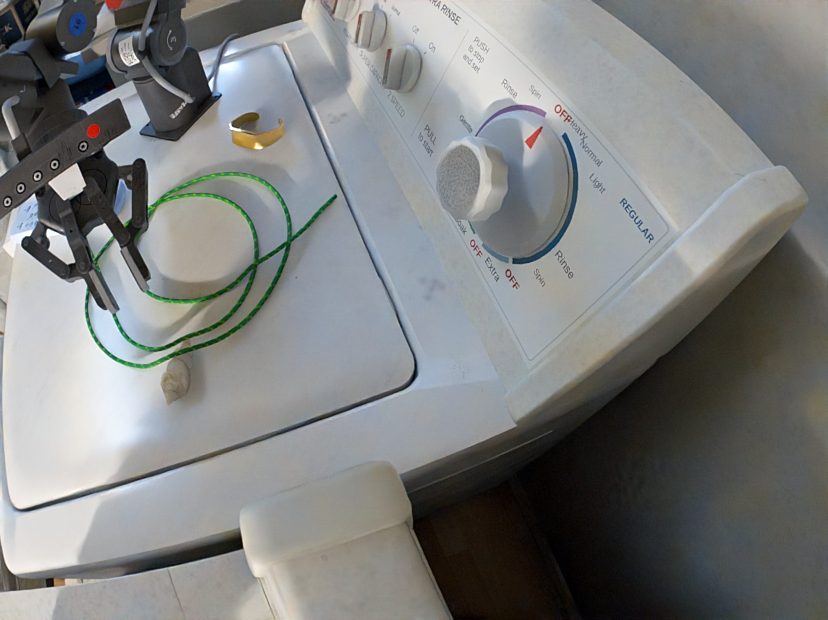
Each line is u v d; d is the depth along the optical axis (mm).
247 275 393
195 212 428
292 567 144
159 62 389
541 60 273
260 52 570
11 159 546
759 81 208
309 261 399
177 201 436
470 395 347
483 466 490
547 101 276
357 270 395
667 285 219
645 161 226
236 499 308
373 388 350
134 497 303
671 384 428
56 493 297
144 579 269
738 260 200
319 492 147
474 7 315
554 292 297
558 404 320
